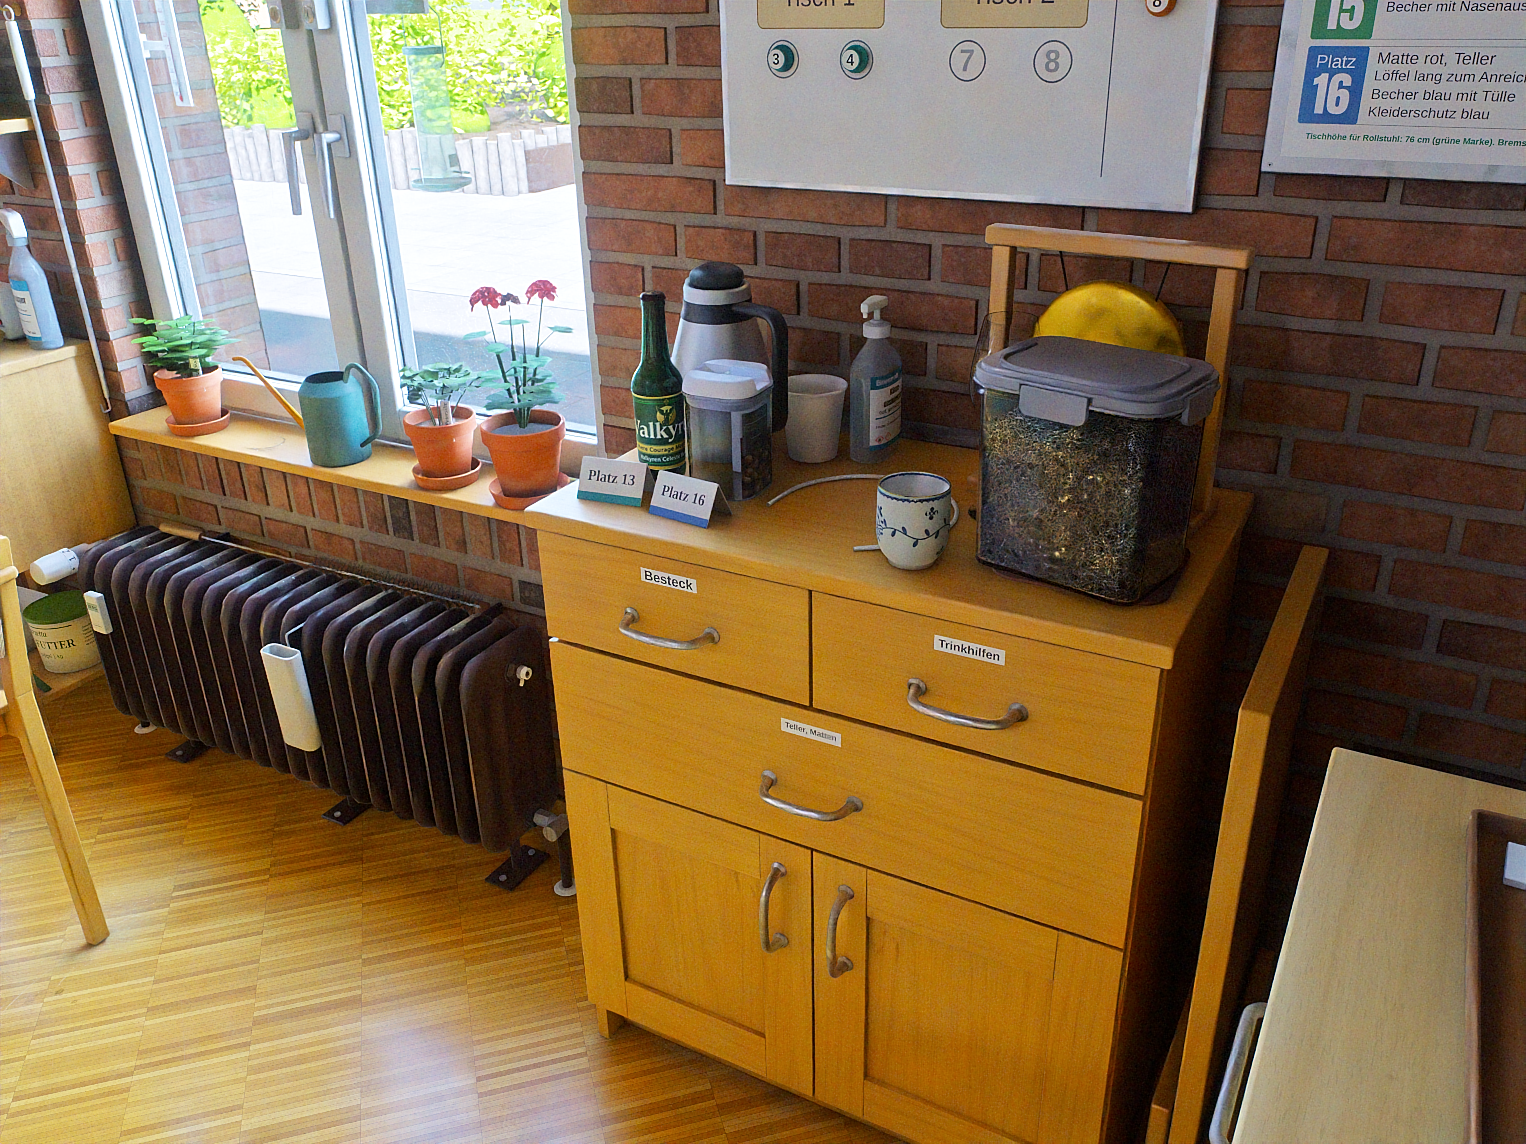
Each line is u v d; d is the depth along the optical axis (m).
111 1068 1.829
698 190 1.682
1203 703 1.485
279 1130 1.723
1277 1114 0.654
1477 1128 0.620
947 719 1.248
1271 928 1.693
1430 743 1.489
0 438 2.360
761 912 1.494
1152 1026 1.675
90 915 2.040
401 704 2.050
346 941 2.060
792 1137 1.693
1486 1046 0.685
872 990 1.527
